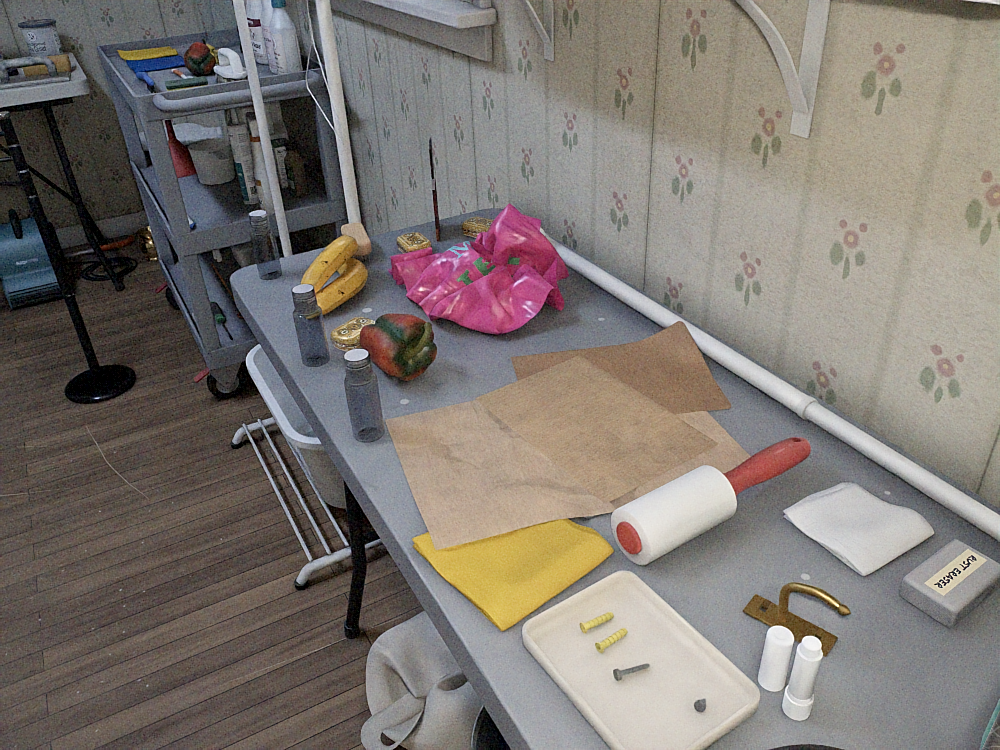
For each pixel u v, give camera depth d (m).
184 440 2.181
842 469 0.793
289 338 1.065
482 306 1.033
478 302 1.035
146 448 2.158
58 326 2.773
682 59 0.966
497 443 0.851
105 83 3.172
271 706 1.475
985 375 0.740
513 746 0.597
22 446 2.192
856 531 0.702
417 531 0.747
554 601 0.669
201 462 2.096
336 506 1.826
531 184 1.373
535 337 1.037
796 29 0.811
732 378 0.937
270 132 2.394
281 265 1.262
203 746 1.414
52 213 3.289
